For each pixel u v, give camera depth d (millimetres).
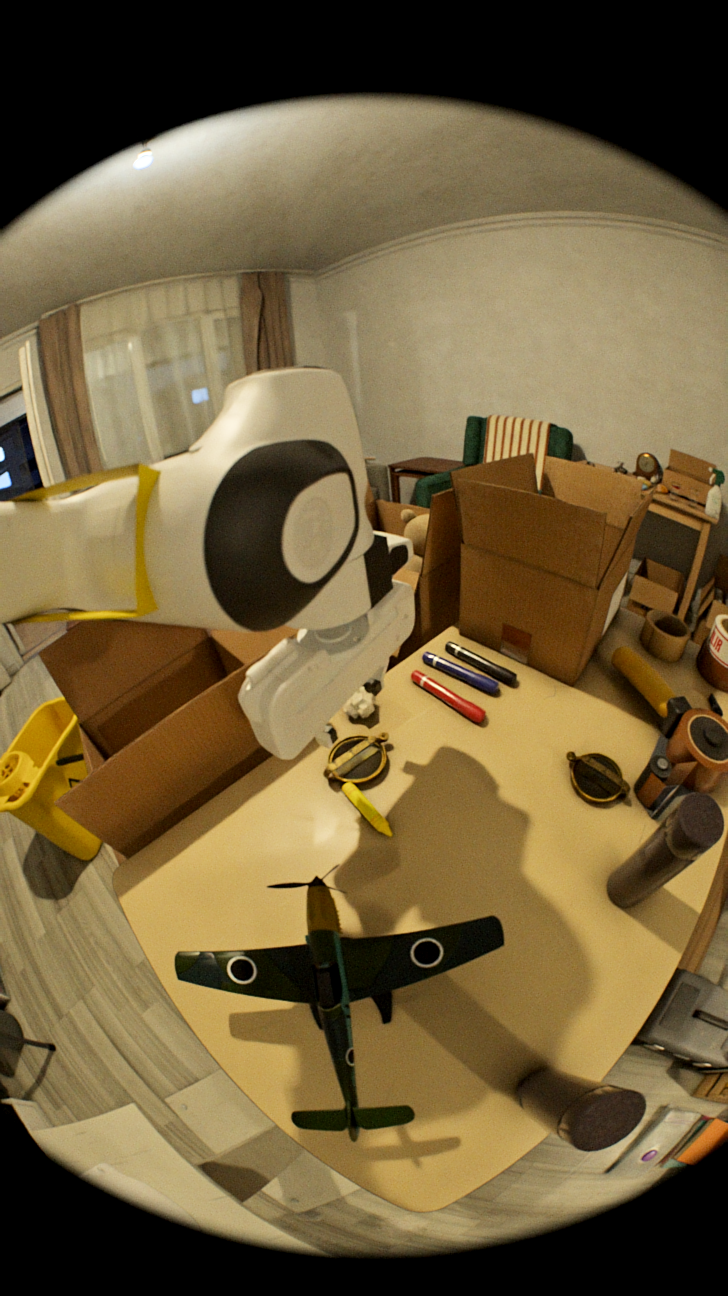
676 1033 369
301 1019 242
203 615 158
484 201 759
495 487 425
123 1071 459
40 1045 368
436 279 1646
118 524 145
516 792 410
